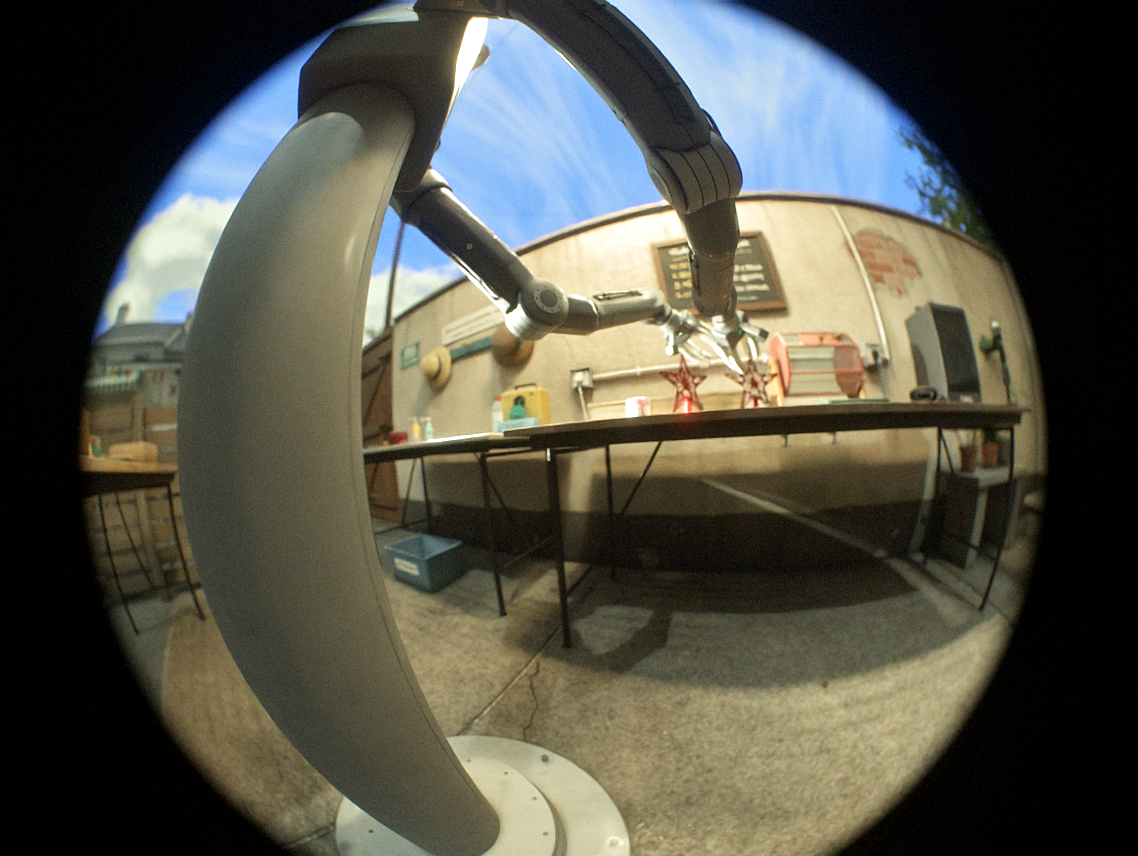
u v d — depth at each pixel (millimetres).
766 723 362
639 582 1248
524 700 592
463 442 954
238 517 76
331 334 124
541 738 460
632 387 1367
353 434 154
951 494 488
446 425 1972
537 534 1678
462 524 1970
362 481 166
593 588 1249
